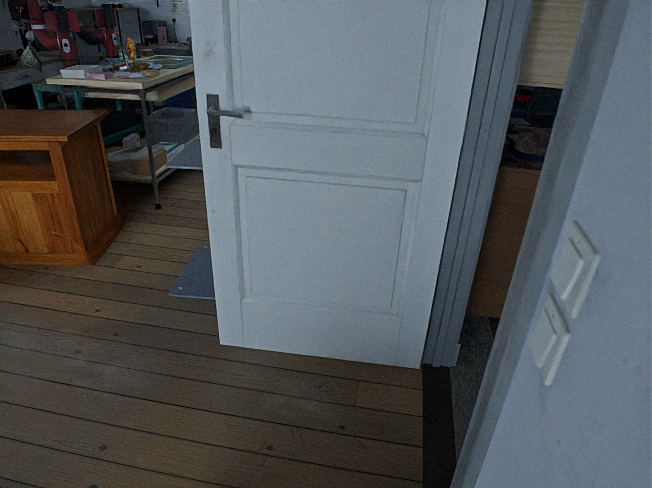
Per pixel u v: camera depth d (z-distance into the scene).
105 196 2.806
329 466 1.557
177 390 1.823
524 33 1.349
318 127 1.526
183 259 2.688
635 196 0.396
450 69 1.377
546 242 0.576
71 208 2.412
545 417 0.540
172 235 2.936
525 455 0.589
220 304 1.941
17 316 2.170
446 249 1.725
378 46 1.379
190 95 5.402
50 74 4.203
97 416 1.691
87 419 1.677
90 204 2.606
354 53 1.398
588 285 0.465
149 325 2.161
